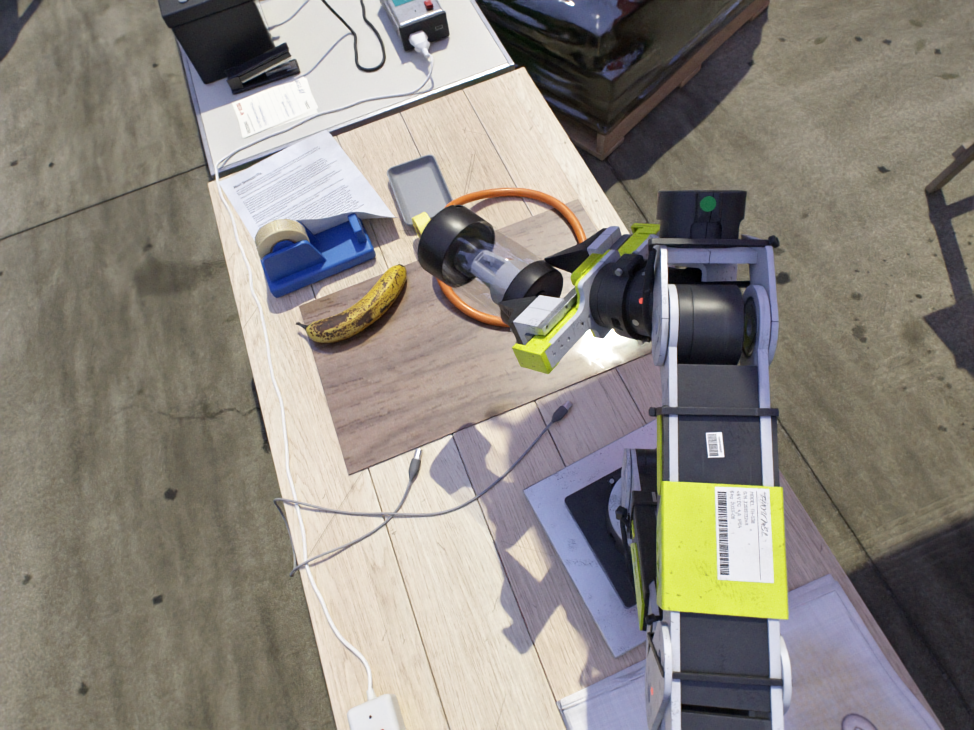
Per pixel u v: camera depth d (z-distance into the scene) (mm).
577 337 539
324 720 1411
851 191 1867
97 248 2105
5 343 1975
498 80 1165
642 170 1989
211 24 1205
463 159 1090
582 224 998
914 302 1690
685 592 379
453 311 954
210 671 1483
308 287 1008
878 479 1502
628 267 508
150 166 2247
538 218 1013
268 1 1400
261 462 1701
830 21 2181
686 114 2070
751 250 445
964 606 1367
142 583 1593
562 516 795
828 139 1960
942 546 1424
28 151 2356
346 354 942
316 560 816
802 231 1826
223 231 1080
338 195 1085
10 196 2261
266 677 1464
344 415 899
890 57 2079
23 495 1738
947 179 1777
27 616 1589
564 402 873
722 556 380
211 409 1789
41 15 2732
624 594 733
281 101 1248
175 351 1889
